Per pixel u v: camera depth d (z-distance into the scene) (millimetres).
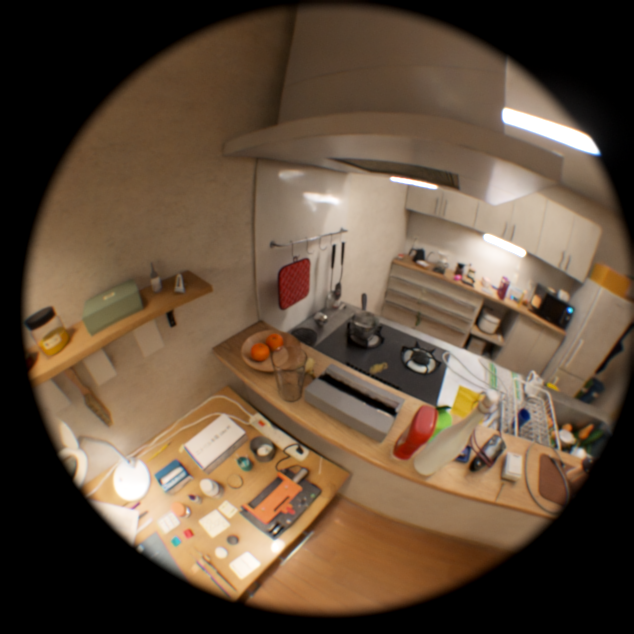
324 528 786
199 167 421
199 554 216
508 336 1772
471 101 214
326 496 482
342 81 322
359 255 1490
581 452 393
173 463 425
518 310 1590
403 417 536
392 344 1051
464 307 1976
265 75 376
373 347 1013
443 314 2141
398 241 2223
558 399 645
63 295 206
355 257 1446
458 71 185
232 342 737
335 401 520
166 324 514
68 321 226
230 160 489
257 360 652
